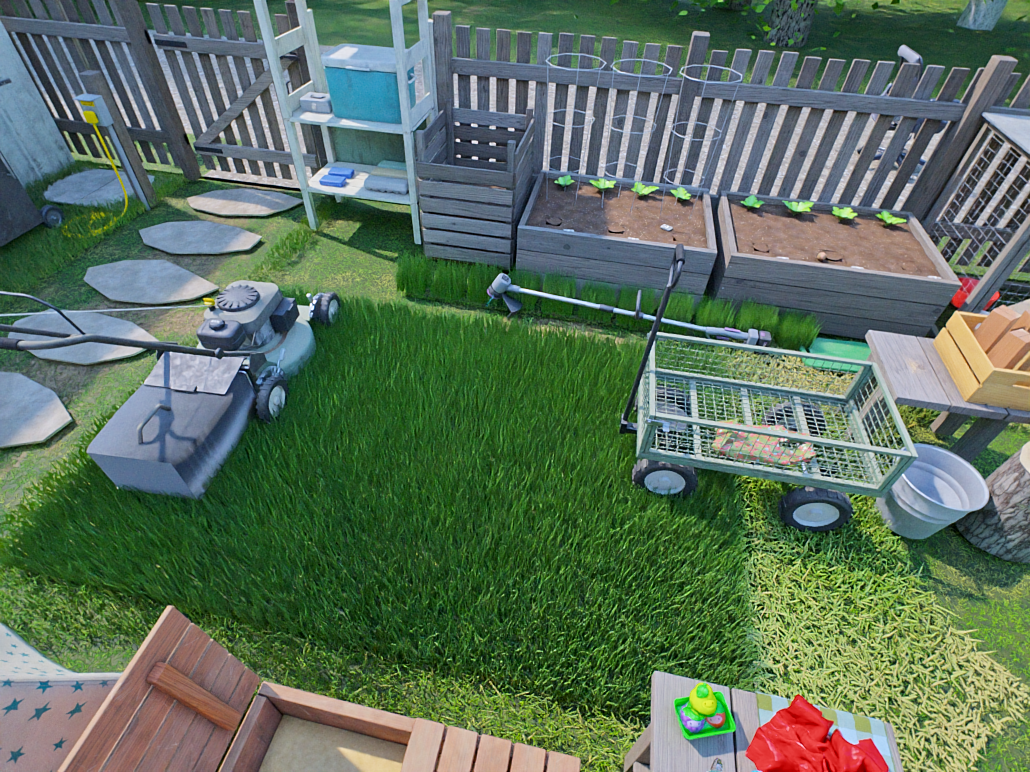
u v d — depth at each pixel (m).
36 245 3.390
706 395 2.629
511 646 1.786
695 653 1.806
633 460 2.316
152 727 1.176
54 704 1.262
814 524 2.141
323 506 2.122
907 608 1.951
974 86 2.926
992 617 1.980
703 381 2.346
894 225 3.257
